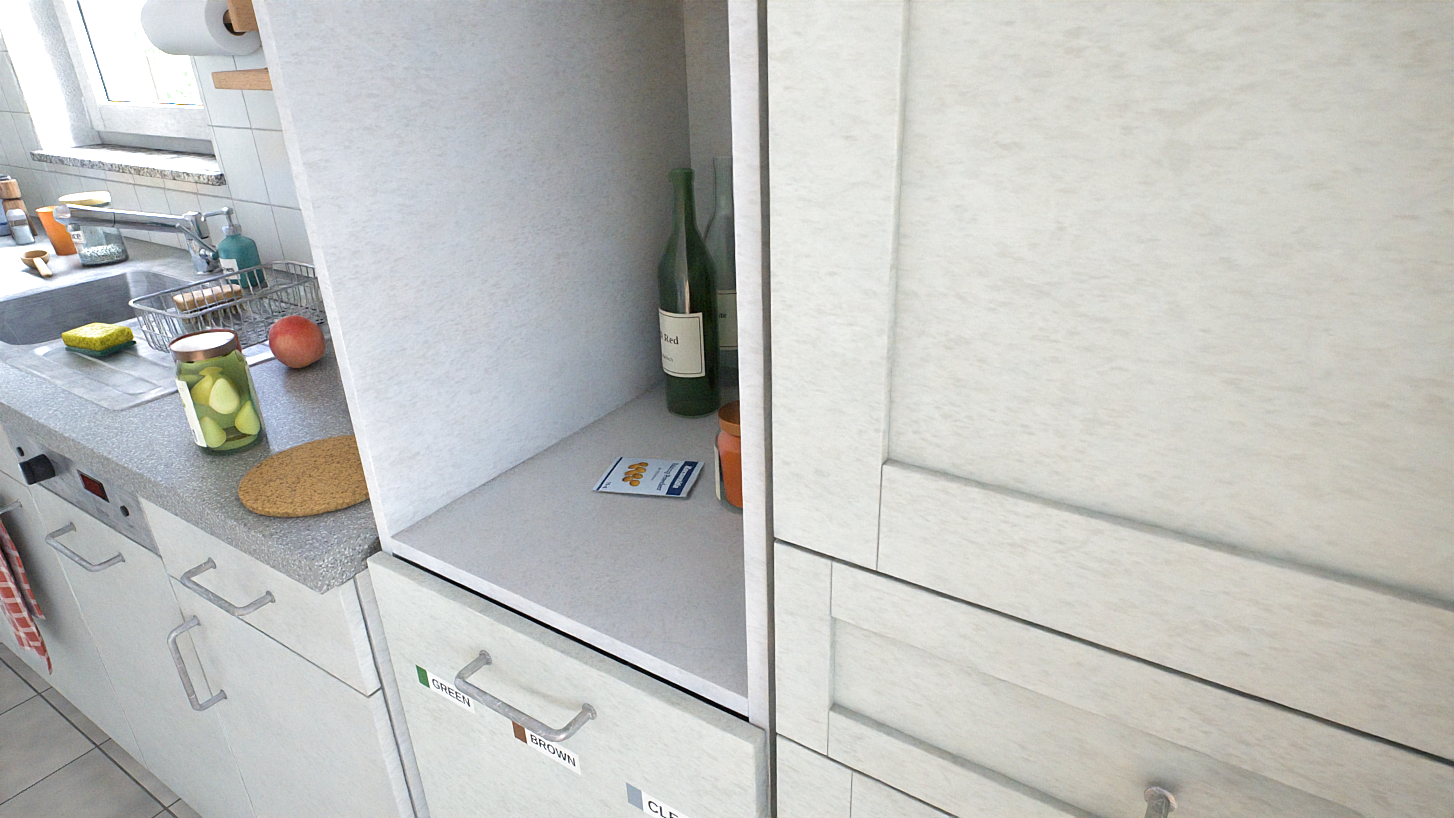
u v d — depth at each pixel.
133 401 1.204
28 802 1.720
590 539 0.838
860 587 0.509
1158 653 0.419
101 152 2.226
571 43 0.922
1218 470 0.379
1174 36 0.330
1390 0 0.292
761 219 0.479
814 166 0.426
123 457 1.054
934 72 0.385
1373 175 0.312
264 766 1.227
